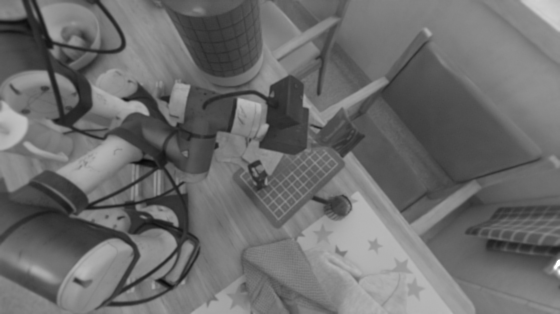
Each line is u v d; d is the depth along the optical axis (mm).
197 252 503
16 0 315
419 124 891
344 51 1656
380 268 650
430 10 1017
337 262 633
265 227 678
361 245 667
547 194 1030
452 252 1125
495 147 704
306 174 722
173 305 620
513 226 861
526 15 758
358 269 639
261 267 616
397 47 1266
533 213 859
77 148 740
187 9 520
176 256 433
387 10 1193
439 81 753
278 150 430
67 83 327
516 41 830
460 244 1142
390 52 1324
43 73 306
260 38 707
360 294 602
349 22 1463
